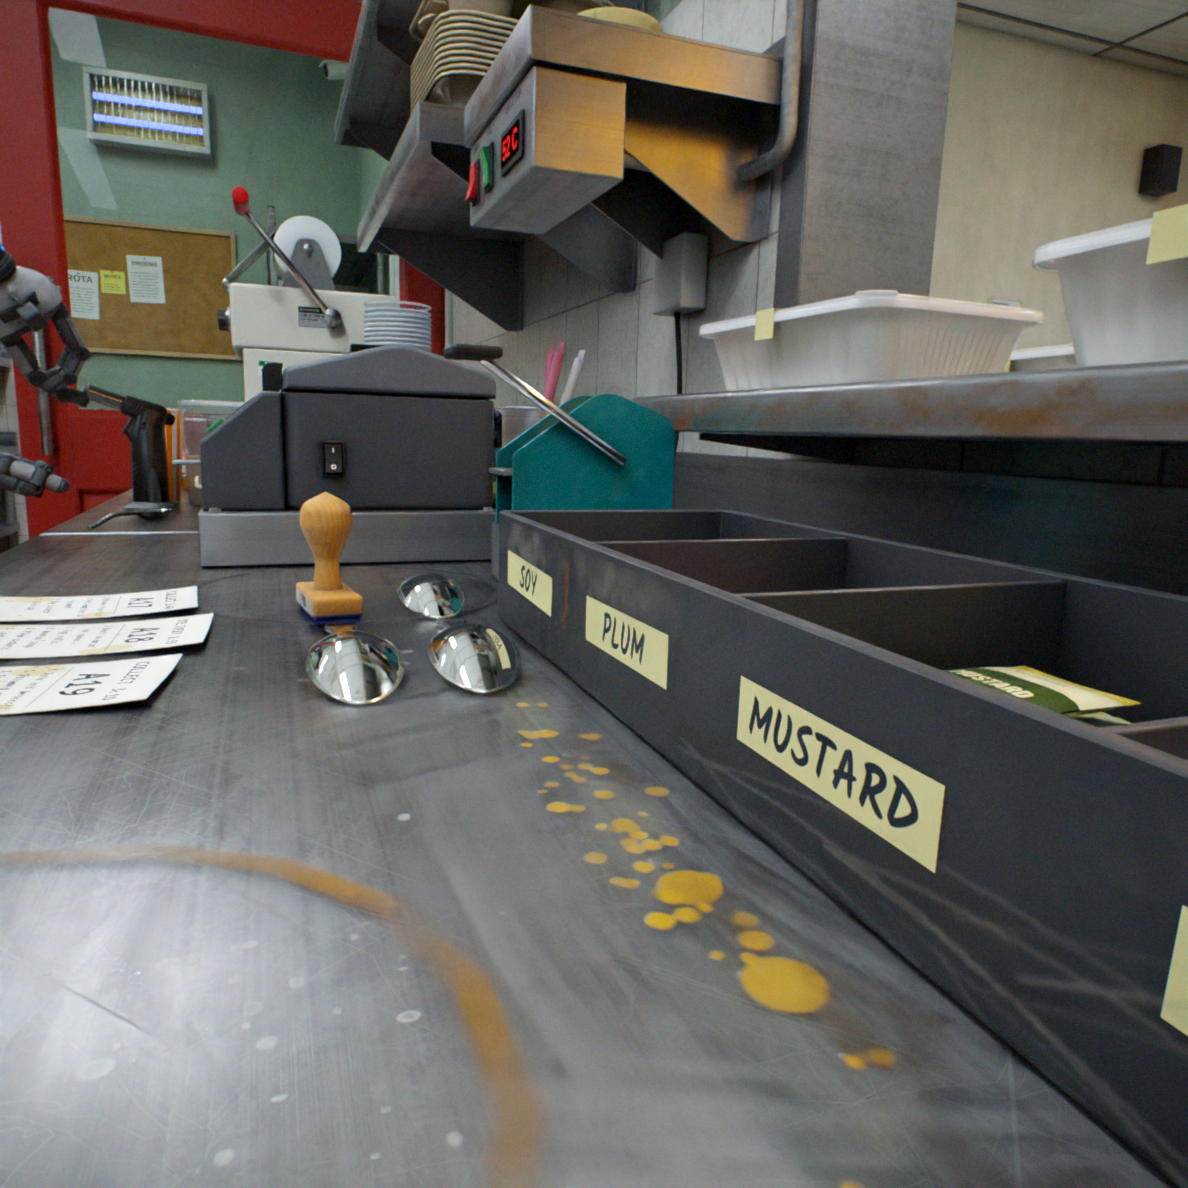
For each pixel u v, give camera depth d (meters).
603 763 0.316
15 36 1.878
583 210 1.141
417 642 0.486
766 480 0.845
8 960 0.191
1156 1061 0.140
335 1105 0.153
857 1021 0.179
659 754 0.326
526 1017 0.178
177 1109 0.151
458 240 1.617
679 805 0.282
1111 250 0.380
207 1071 0.160
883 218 0.825
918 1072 0.165
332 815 0.267
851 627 0.301
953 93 4.083
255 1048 0.167
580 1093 0.158
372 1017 0.176
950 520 0.619
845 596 0.297
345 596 0.523
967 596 0.317
